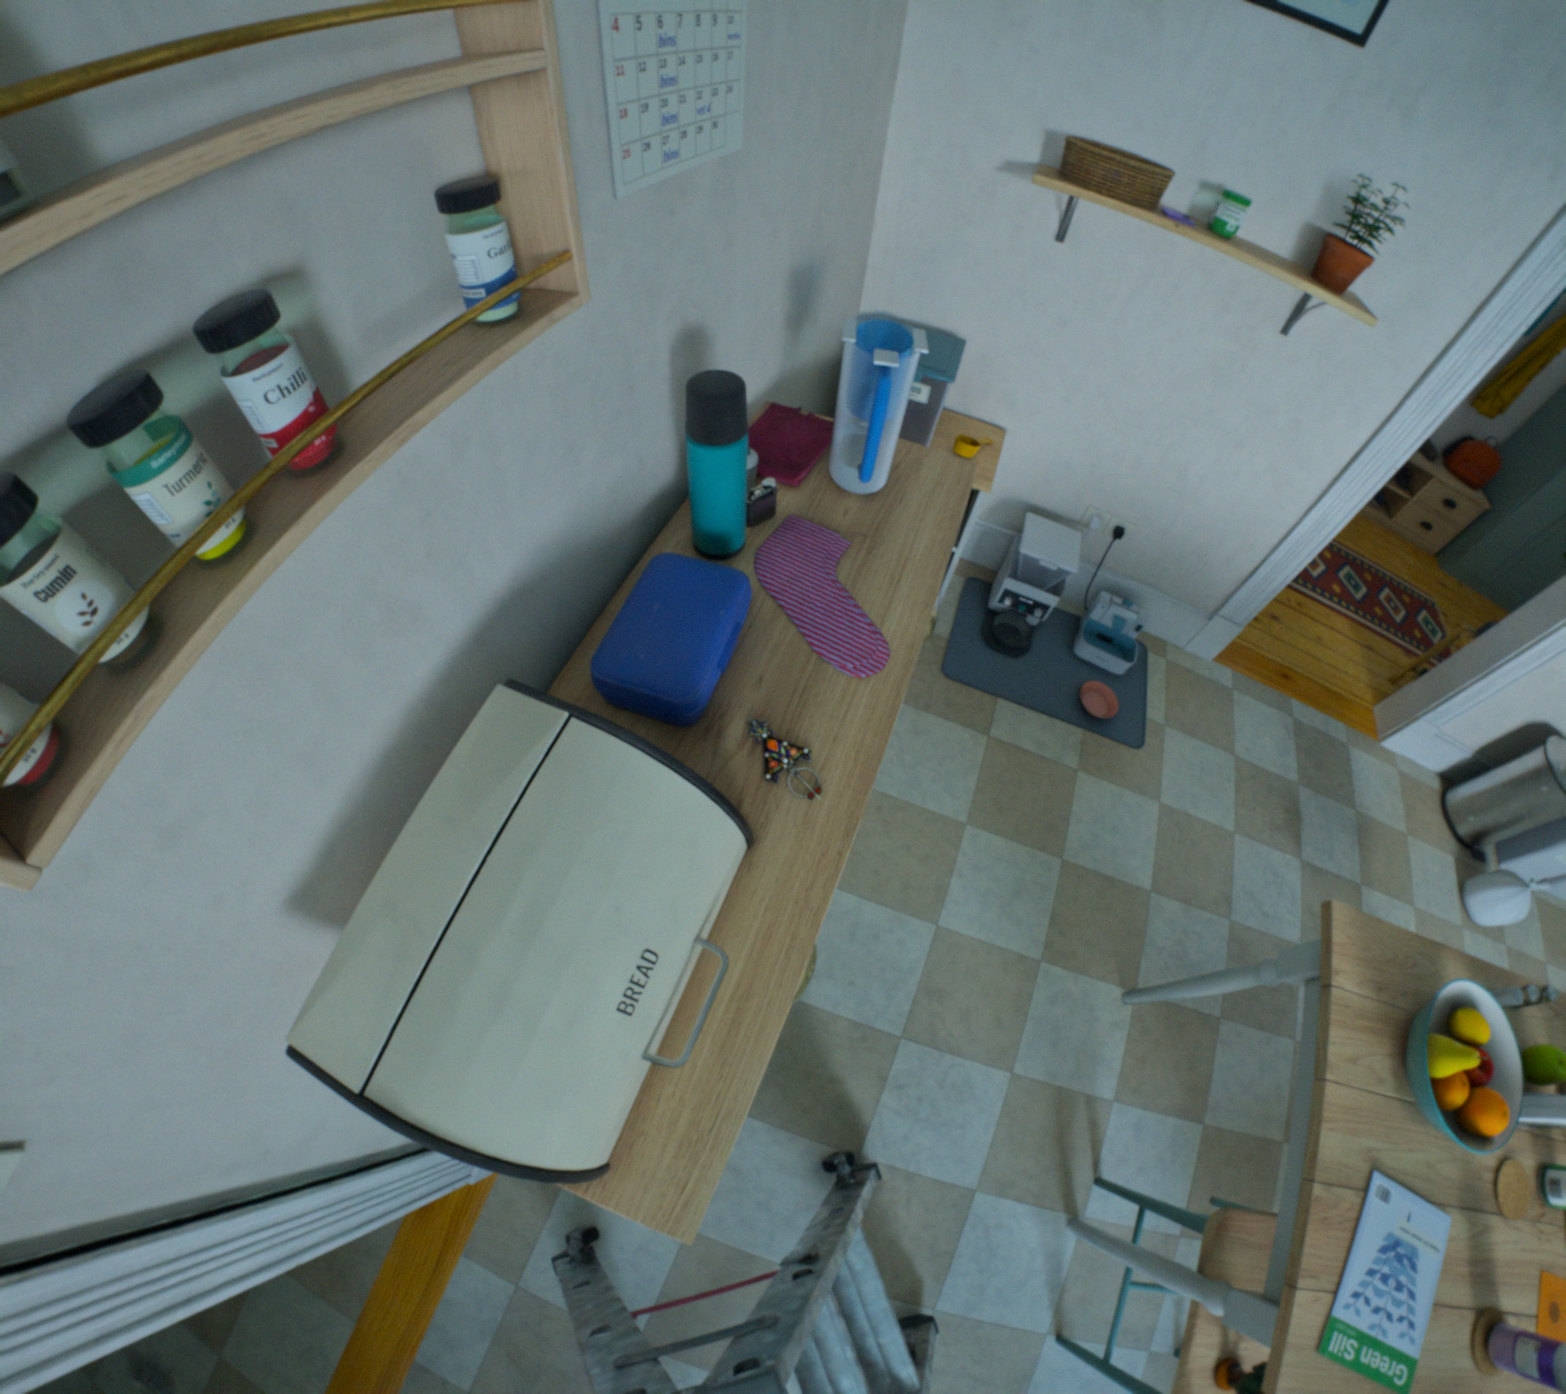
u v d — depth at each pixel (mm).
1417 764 1849
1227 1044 1342
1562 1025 670
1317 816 1701
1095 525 1734
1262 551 1561
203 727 308
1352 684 2013
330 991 374
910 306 1418
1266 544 1535
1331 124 690
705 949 588
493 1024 394
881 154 1081
